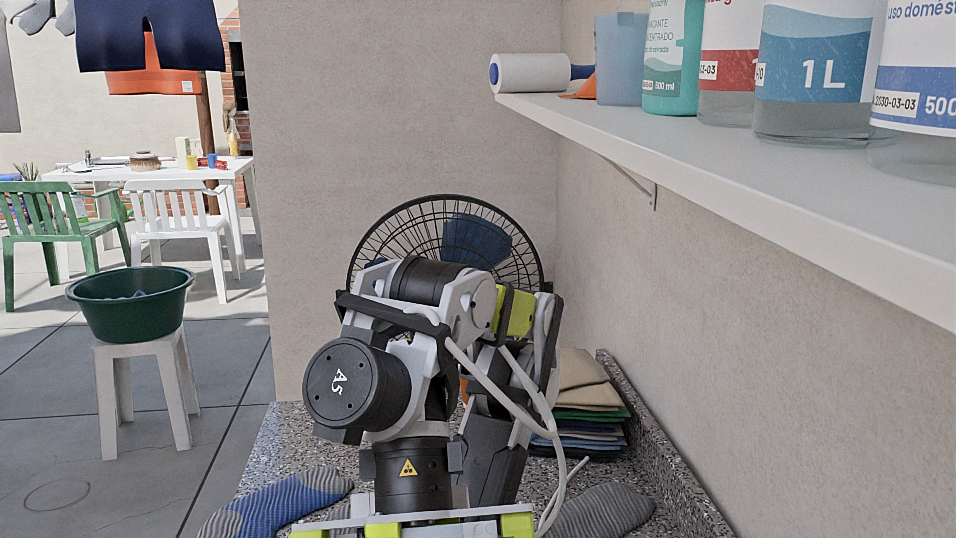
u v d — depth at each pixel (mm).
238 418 3098
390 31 1610
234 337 3974
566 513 946
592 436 1087
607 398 1083
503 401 495
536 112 776
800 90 407
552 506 973
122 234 4784
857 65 392
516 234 1771
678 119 602
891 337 558
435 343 484
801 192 293
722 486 870
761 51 431
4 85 2960
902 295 213
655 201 1064
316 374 465
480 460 661
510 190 1739
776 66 417
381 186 1704
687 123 569
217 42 3005
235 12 6502
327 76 1622
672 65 616
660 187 1041
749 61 507
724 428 858
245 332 4044
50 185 4184
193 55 2983
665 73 624
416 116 1667
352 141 1668
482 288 529
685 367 971
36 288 4825
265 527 926
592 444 1096
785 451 721
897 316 550
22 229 4308
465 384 1186
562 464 610
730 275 826
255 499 981
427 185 1714
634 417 1099
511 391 666
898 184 308
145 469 2732
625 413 1072
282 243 1717
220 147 7233
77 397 3305
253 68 1602
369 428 472
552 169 1735
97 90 6974
